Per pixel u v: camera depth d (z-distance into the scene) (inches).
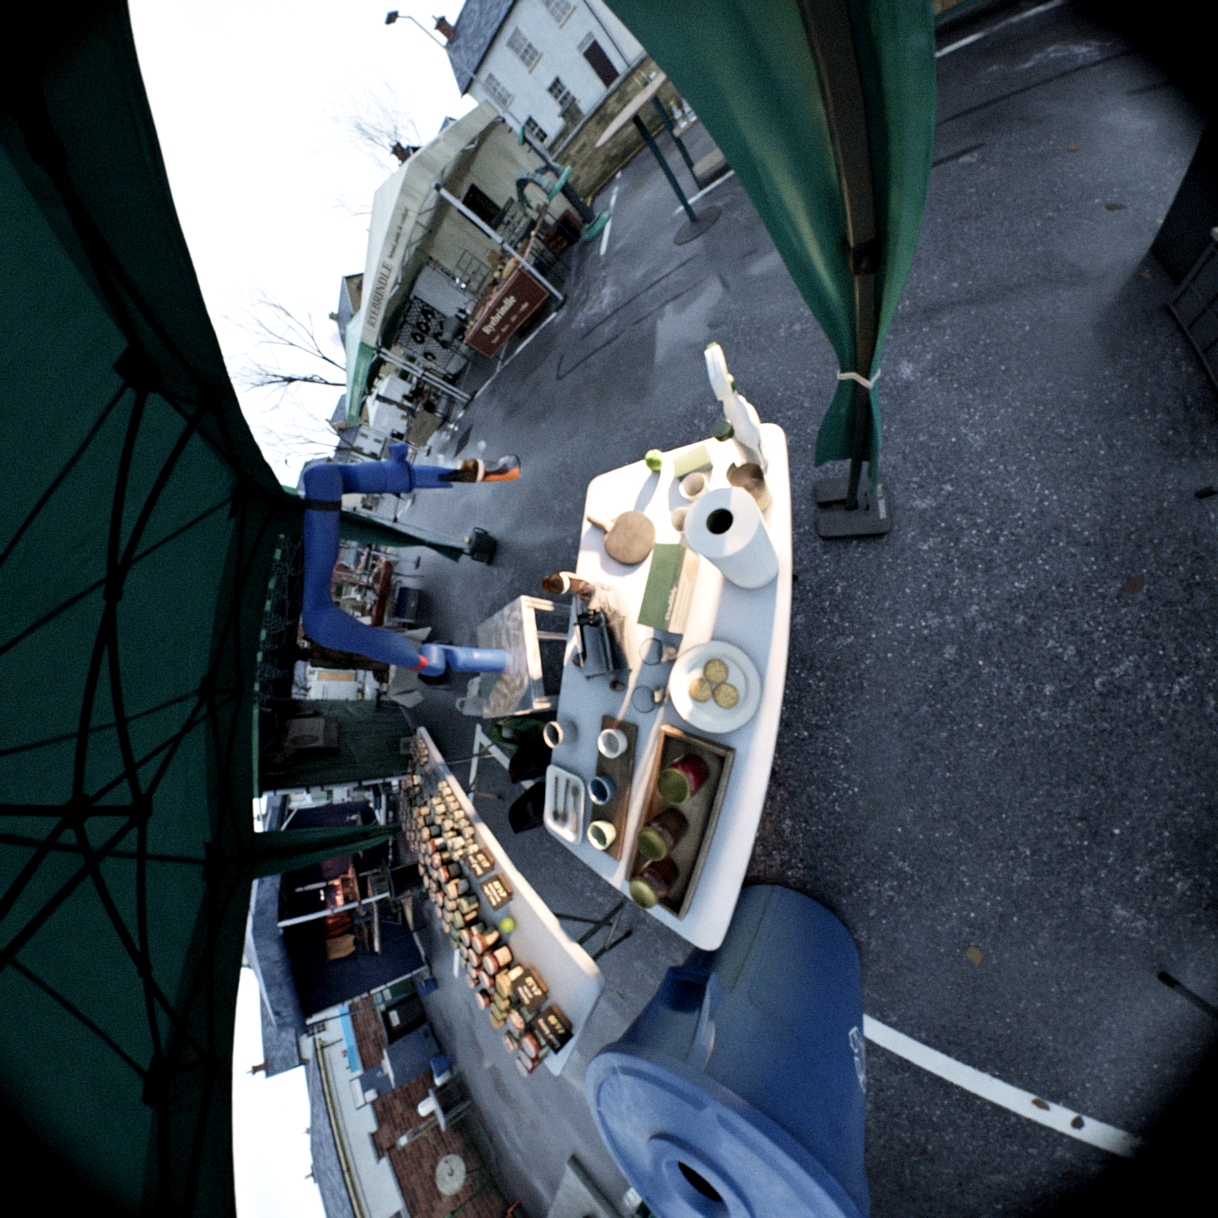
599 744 26.22
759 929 24.39
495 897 33.11
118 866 22.26
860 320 12.40
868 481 32.92
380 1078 74.68
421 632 119.13
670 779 18.34
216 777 53.82
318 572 19.29
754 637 20.06
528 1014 24.65
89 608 24.37
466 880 42.97
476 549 113.00
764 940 22.58
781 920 25.29
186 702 46.30
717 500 15.05
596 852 25.99
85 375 11.40
